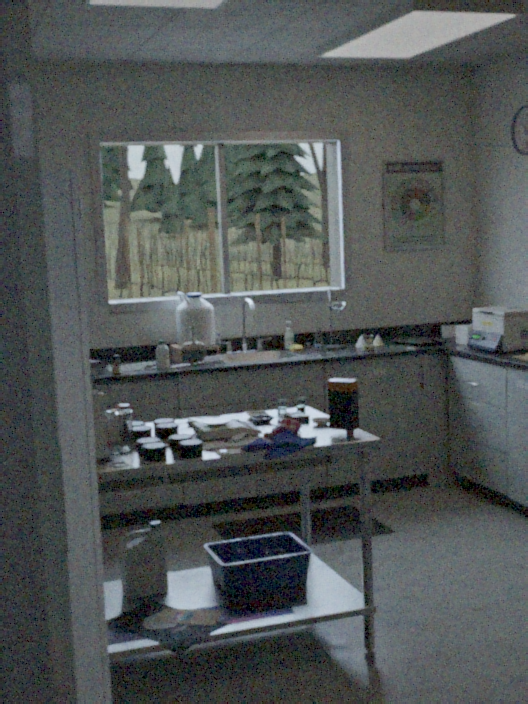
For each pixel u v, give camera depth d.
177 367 5.622
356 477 6.027
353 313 6.550
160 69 5.967
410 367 6.065
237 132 6.150
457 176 6.688
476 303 6.841
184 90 6.027
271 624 3.640
